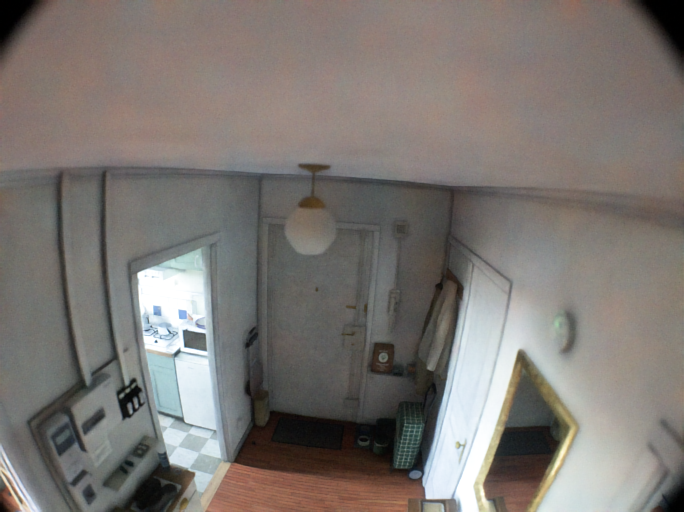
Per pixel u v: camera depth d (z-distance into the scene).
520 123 0.262
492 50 0.129
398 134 0.432
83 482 1.012
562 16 0.081
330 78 0.208
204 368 3.236
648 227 0.627
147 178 1.615
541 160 0.461
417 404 3.115
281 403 3.911
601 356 0.798
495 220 1.939
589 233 0.928
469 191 2.548
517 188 1.461
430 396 3.445
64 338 1.108
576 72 0.124
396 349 3.604
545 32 0.097
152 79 0.189
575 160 0.386
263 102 0.284
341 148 0.670
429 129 0.369
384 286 3.474
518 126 0.275
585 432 0.791
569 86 0.146
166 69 0.173
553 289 1.169
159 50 0.141
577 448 0.808
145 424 1.655
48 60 0.114
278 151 0.796
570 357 0.979
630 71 0.099
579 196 0.957
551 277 1.194
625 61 0.092
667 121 0.133
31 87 0.144
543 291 1.255
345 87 0.229
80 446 1.091
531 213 1.416
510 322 1.584
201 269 3.311
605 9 0.065
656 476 0.439
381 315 3.542
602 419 0.724
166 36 0.125
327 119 0.362
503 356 1.615
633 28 0.067
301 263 3.517
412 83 0.204
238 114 0.338
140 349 1.648
